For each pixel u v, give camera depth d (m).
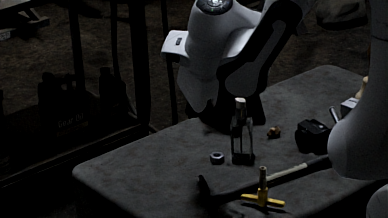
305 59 4.793
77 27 4.017
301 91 2.541
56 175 3.674
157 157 2.282
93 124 3.869
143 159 2.279
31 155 3.681
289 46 4.951
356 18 5.107
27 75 4.861
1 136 3.718
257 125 2.389
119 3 5.695
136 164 2.260
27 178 3.595
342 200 2.083
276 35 1.706
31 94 4.656
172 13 5.483
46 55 5.072
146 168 2.241
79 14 5.581
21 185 3.590
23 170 3.584
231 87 1.815
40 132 3.843
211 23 1.814
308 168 2.164
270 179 2.124
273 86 2.579
